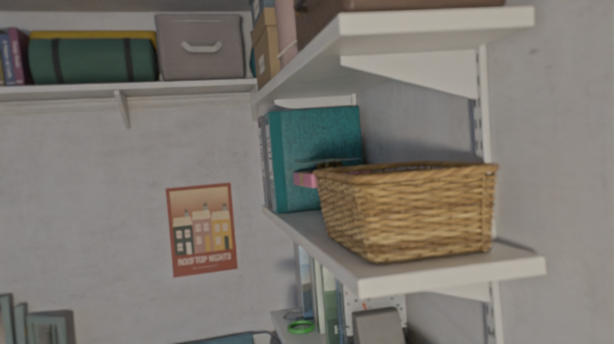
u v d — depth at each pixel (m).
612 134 0.563
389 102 1.154
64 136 2.296
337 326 1.109
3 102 2.218
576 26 0.601
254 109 2.359
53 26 2.269
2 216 2.258
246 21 2.446
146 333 2.408
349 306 1.044
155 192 2.388
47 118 2.278
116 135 2.341
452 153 0.897
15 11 2.233
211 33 2.141
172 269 2.417
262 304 2.521
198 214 2.433
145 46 2.137
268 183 1.396
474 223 0.689
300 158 1.260
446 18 0.621
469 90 0.780
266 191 1.401
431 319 1.045
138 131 2.361
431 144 0.971
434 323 1.033
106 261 2.356
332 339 1.107
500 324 0.796
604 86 0.568
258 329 2.522
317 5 0.719
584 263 0.620
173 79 2.128
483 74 0.772
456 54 0.773
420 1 0.627
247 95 2.435
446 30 0.624
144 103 2.338
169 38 2.109
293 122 1.252
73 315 2.336
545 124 0.662
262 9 1.227
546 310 0.695
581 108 0.602
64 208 2.308
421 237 0.671
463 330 0.921
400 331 1.022
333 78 0.988
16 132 2.255
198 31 2.129
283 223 1.119
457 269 0.639
